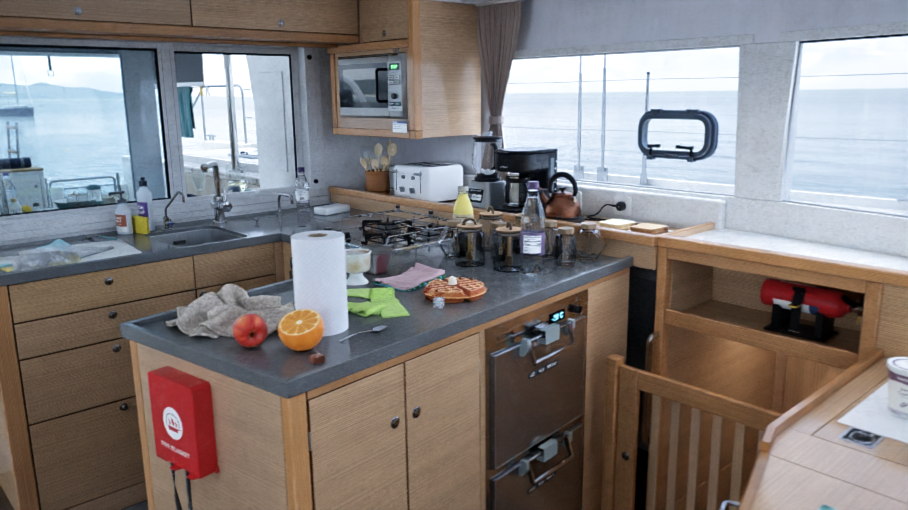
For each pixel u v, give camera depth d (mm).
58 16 2503
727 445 2875
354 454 1566
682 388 2094
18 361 2355
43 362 2391
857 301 2102
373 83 3311
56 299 2389
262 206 3497
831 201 3300
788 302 2211
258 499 1543
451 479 1839
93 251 2640
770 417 1908
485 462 1942
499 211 2875
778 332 2230
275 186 4119
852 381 1749
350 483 1568
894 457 1387
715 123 2593
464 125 3329
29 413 2385
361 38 3326
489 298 1991
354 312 1857
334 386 1496
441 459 1797
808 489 1280
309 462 1476
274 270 2919
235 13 2924
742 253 2145
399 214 3331
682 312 2343
